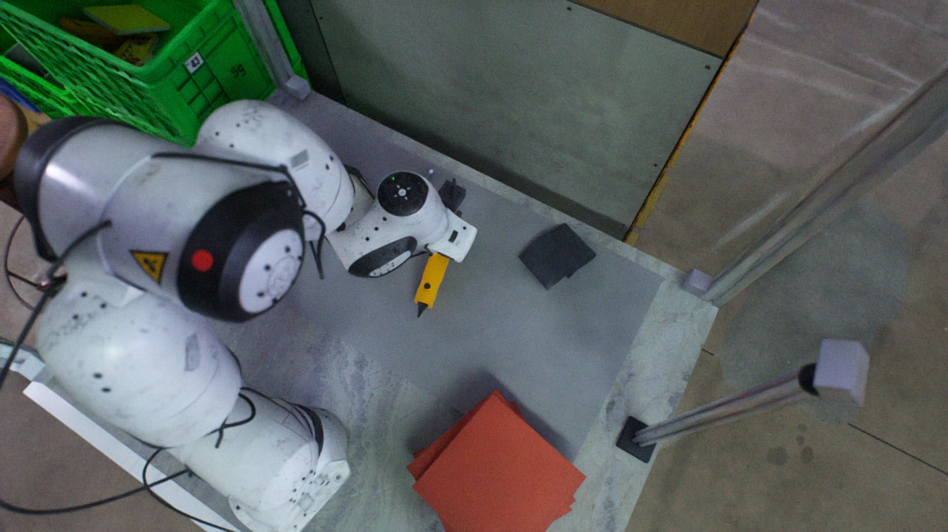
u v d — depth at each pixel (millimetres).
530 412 951
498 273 1062
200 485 910
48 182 363
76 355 362
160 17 1570
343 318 1028
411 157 1179
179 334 409
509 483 821
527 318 1023
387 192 715
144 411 417
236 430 573
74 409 969
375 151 1187
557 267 1042
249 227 352
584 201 1488
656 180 1261
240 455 561
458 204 934
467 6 1109
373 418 952
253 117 434
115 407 401
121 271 369
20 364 963
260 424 584
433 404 960
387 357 996
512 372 981
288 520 867
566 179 1445
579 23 997
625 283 1050
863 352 398
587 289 1046
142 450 935
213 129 433
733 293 956
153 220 347
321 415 904
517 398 962
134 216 348
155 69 1127
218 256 342
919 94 532
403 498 898
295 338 1014
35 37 1274
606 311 1027
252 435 573
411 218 716
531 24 1059
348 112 1234
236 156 423
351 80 1603
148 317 385
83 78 1383
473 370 984
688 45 919
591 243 1087
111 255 360
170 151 381
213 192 361
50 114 2067
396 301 1041
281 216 376
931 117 528
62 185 358
